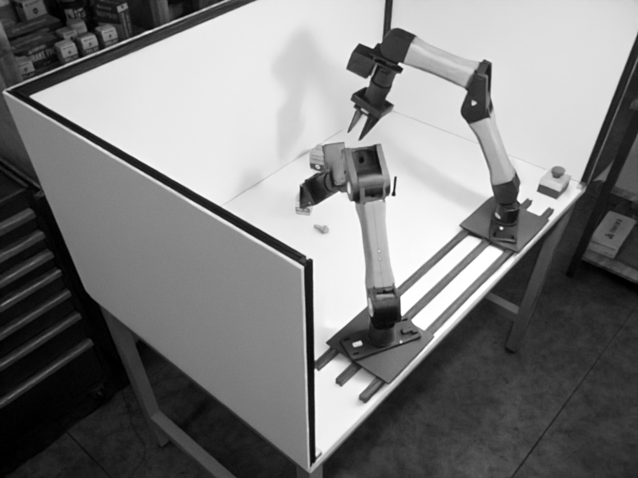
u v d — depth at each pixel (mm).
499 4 1717
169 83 1469
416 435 2192
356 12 1865
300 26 1711
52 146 1161
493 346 2467
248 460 2146
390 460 2126
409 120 2153
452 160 1968
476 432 2192
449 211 1783
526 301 2220
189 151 1629
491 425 2210
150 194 983
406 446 2162
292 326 907
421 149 2020
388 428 2217
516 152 1952
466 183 1877
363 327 1443
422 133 2089
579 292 2662
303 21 1710
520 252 1647
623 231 2621
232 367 1178
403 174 1923
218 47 1527
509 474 2074
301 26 1714
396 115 2180
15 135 1737
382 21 1987
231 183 1823
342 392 1346
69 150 1113
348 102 2070
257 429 1306
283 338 951
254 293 931
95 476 2123
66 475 2130
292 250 823
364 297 1549
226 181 1802
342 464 2122
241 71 1627
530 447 2142
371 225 1291
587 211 3054
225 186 1810
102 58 1282
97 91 1334
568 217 1925
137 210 1057
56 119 1096
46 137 1155
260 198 1860
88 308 2302
